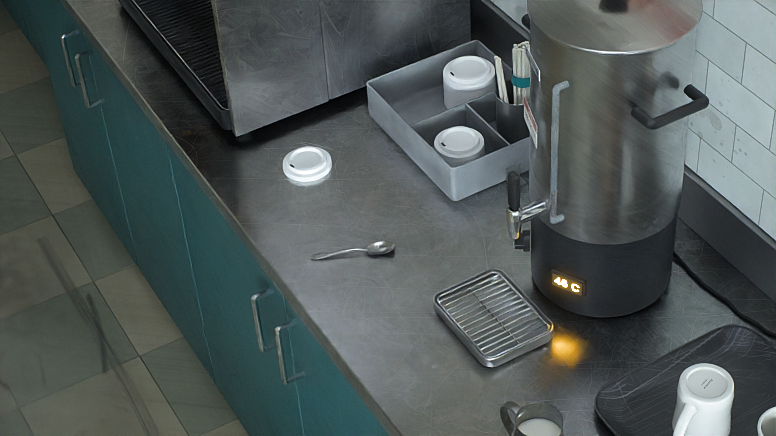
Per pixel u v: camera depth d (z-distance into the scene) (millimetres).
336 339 2258
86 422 3351
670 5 1967
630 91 1958
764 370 2157
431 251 2395
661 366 2162
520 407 2027
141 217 3292
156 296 3650
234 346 2943
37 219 3898
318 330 2280
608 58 1924
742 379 2146
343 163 2578
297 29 2550
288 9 2515
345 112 2689
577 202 2105
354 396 2314
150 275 3458
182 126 2685
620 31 1931
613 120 1990
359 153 2597
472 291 2296
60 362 3498
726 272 2320
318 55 2608
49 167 4061
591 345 2219
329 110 2696
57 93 3652
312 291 2341
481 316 2272
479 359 2194
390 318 2286
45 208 3931
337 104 2708
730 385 2016
